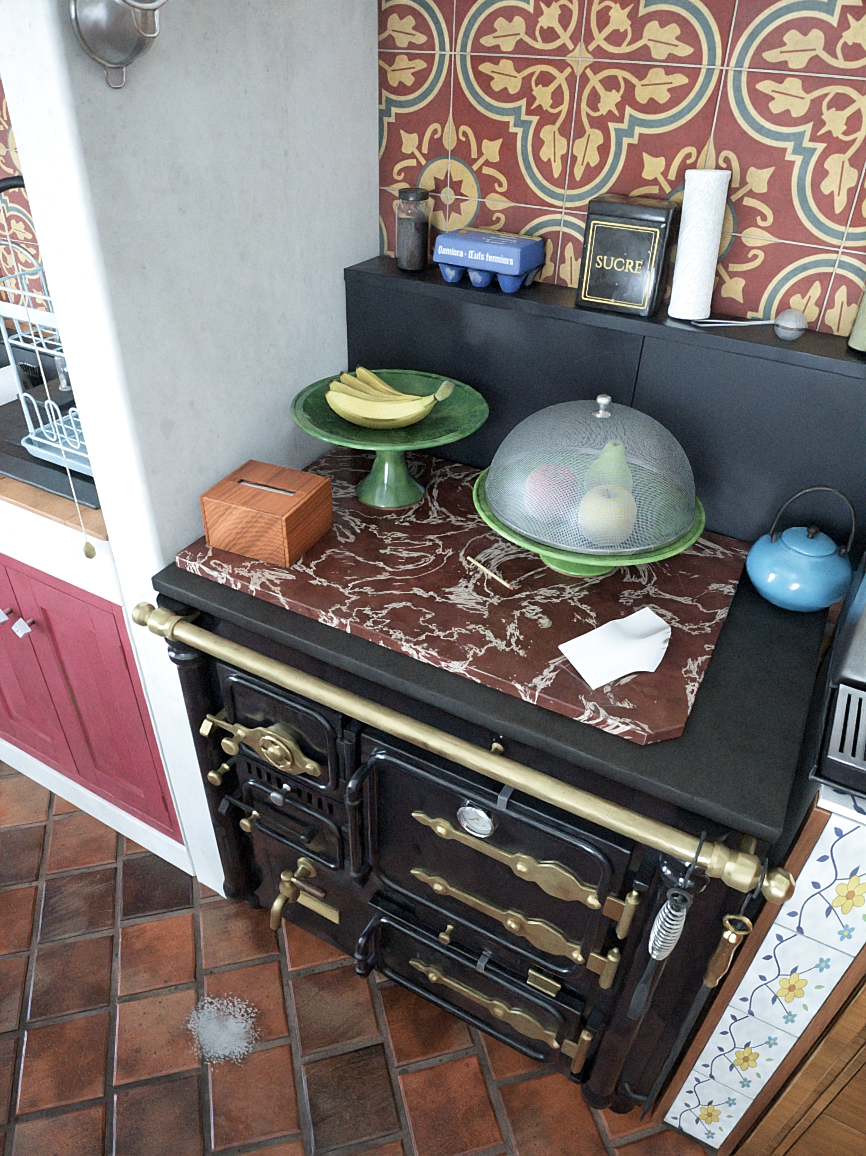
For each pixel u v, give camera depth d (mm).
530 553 1129
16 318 1161
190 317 1018
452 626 987
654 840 780
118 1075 1323
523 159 1159
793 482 1099
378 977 1486
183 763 1392
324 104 1114
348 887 1318
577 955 1029
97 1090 1301
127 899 1601
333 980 1479
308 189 1143
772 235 1049
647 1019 1086
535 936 1063
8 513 1249
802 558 1029
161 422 1030
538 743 873
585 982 1071
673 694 896
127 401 970
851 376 989
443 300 1223
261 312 1138
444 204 1255
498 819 977
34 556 1278
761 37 941
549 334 1166
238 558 1099
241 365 1135
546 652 951
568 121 1102
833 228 1010
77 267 884
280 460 1292
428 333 1266
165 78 866
